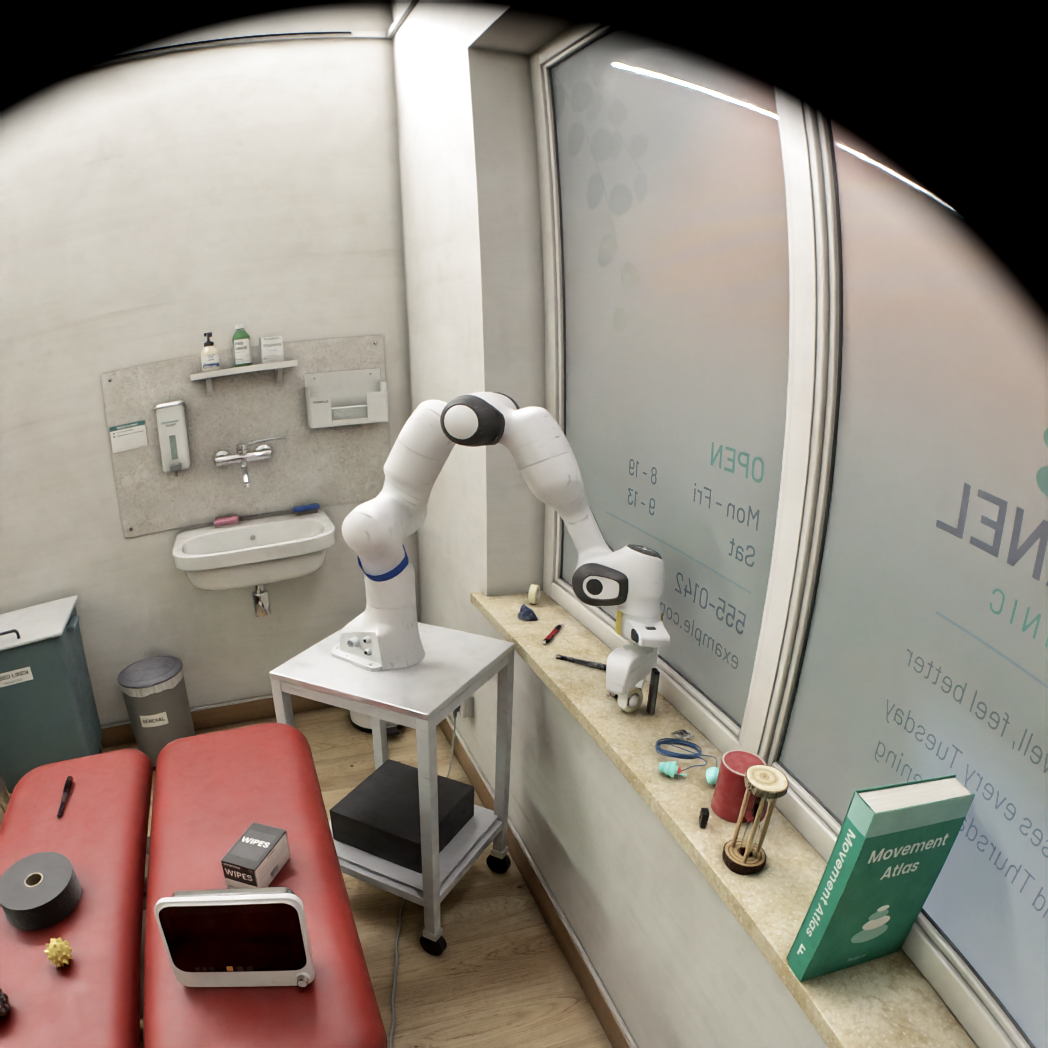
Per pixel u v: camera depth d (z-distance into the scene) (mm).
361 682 1566
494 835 1977
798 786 1099
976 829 722
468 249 1464
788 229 694
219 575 2168
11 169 1379
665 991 1324
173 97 1384
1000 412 515
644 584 1258
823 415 809
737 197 768
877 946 837
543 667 1610
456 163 1339
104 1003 978
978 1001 705
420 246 1802
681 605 1376
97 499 2256
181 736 2614
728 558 1180
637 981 1448
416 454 1303
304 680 1588
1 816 2457
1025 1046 613
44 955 1048
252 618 2688
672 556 1364
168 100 1387
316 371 2187
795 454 887
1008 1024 649
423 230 1733
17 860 1248
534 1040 1636
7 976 1006
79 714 2319
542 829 1901
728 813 1125
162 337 1976
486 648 1685
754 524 1078
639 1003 1450
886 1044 738
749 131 647
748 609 1160
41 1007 960
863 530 829
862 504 814
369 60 1433
